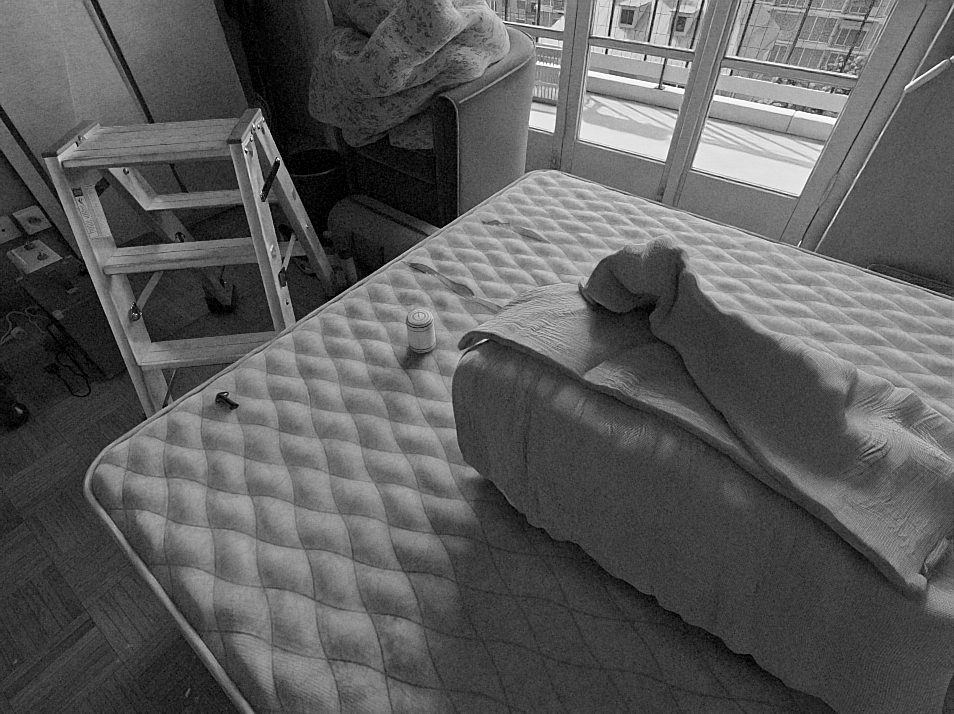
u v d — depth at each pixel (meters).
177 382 1.597
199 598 0.632
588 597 0.625
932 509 0.486
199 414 0.848
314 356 0.941
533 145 2.451
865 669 0.470
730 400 0.570
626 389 0.600
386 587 0.636
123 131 1.149
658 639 0.591
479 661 0.577
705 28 1.736
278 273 1.209
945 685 0.457
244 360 0.950
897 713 0.474
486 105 1.657
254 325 1.787
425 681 0.566
